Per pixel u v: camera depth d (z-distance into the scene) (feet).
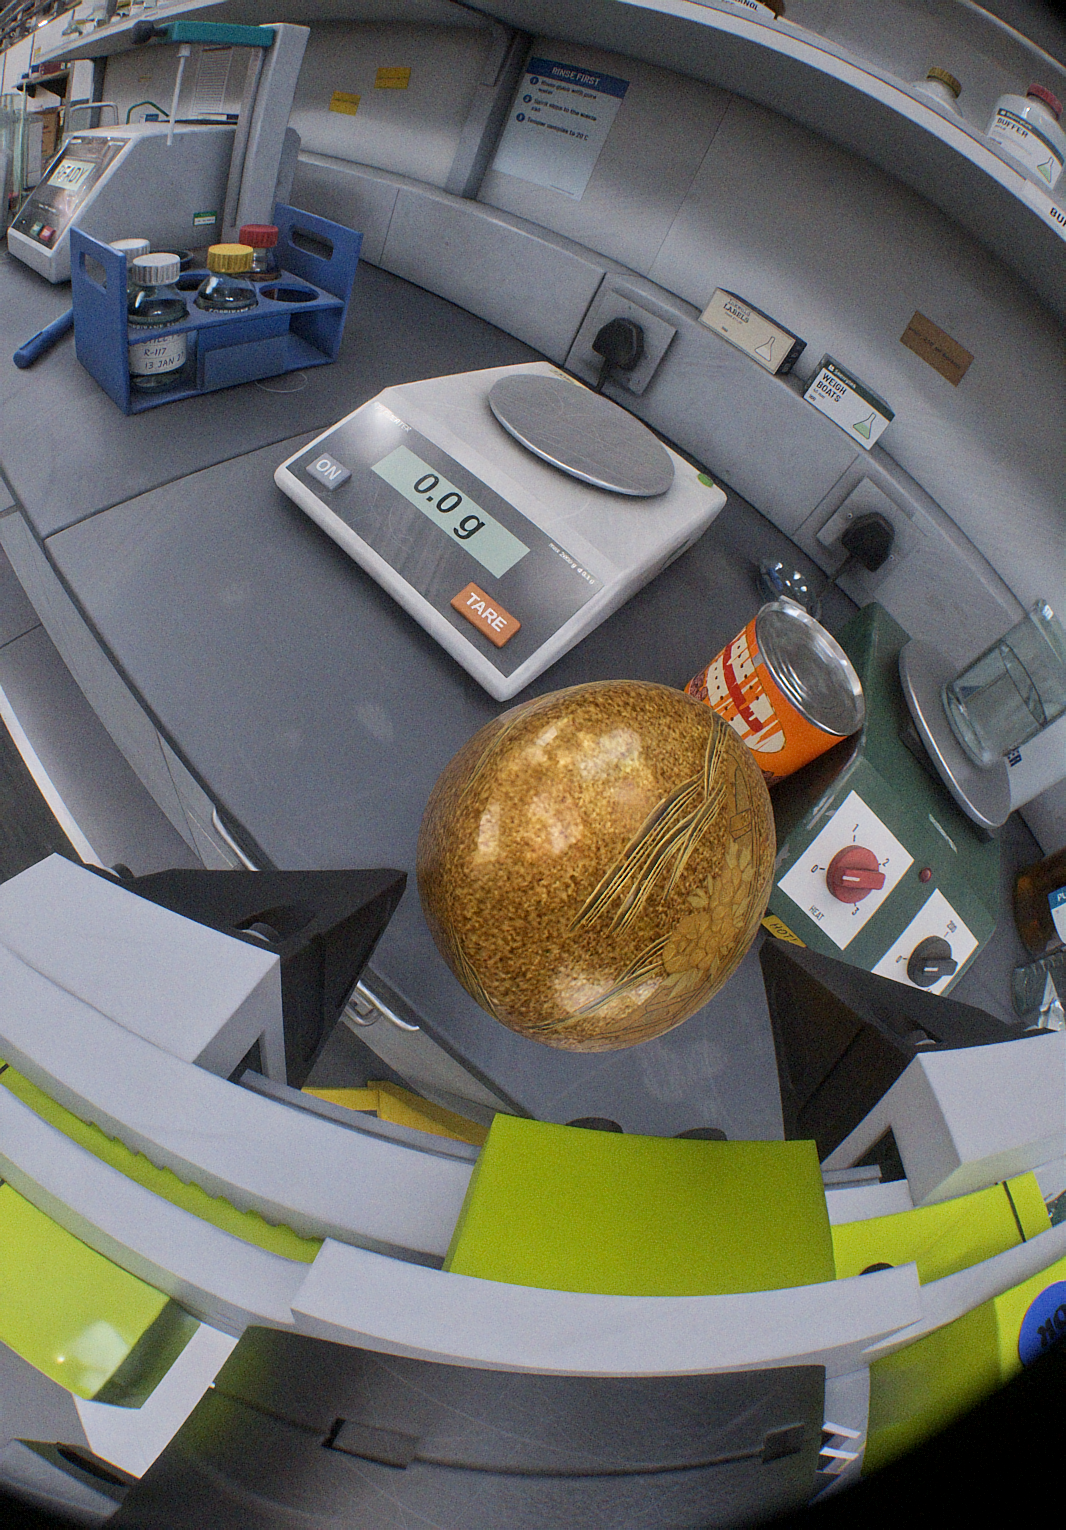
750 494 1.670
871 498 1.332
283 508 1.081
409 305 1.932
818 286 1.350
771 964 0.321
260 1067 0.209
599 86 1.330
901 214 0.957
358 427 1.045
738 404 1.534
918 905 0.687
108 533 0.938
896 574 1.402
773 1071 0.660
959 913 0.657
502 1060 0.621
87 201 1.316
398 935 0.691
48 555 0.903
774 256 1.395
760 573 1.450
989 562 1.347
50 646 3.878
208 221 1.741
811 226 1.227
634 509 1.038
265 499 1.084
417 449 1.016
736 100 1.065
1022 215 0.425
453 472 0.994
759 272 1.473
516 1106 0.607
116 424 1.122
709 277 1.616
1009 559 1.273
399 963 0.670
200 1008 0.173
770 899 0.767
